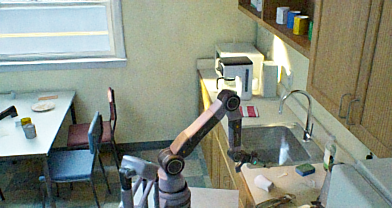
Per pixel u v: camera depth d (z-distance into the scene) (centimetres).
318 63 165.0
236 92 307.6
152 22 355.9
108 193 337.4
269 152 261.3
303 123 264.8
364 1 125.9
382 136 121.3
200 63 376.0
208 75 361.0
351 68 136.5
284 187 195.7
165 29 360.3
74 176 281.4
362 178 81.9
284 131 262.2
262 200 185.8
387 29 115.7
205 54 376.1
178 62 375.3
